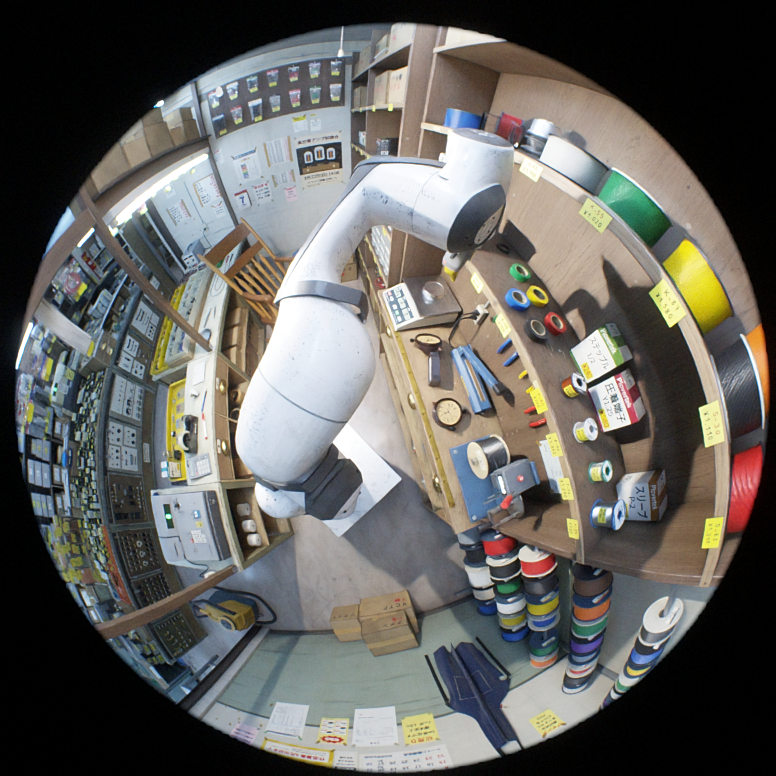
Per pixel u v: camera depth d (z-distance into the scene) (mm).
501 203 156
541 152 200
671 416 205
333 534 1418
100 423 736
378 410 1749
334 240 191
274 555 1304
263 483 287
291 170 1020
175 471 807
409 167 150
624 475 323
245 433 173
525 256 521
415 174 150
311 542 1379
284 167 968
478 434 921
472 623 925
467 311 967
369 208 195
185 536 557
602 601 212
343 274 2062
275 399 162
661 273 93
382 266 1212
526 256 517
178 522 569
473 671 468
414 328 1070
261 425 166
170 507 573
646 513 214
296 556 1326
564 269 408
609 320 333
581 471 332
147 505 1074
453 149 125
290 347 161
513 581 671
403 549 1416
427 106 252
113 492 698
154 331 1575
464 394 976
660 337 209
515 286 475
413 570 1361
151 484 1231
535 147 197
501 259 512
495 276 479
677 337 165
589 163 110
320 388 166
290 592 1204
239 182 912
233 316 1398
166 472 737
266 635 916
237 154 663
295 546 1354
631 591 199
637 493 250
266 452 173
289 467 188
